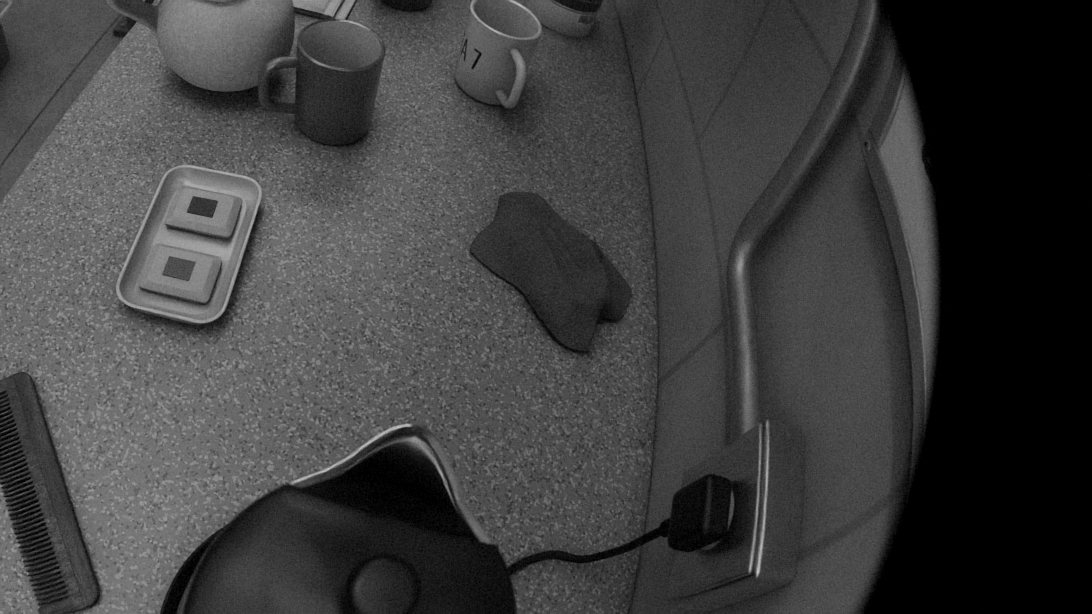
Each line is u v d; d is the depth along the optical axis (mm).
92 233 549
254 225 546
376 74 528
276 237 539
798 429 229
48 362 484
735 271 321
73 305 511
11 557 403
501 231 514
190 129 612
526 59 567
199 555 384
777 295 288
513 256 500
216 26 543
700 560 242
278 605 187
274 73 608
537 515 401
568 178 568
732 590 208
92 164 592
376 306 500
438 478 224
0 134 1921
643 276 503
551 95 635
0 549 406
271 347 485
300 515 205
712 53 429
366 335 487
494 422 442
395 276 514
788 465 212
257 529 204
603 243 525
